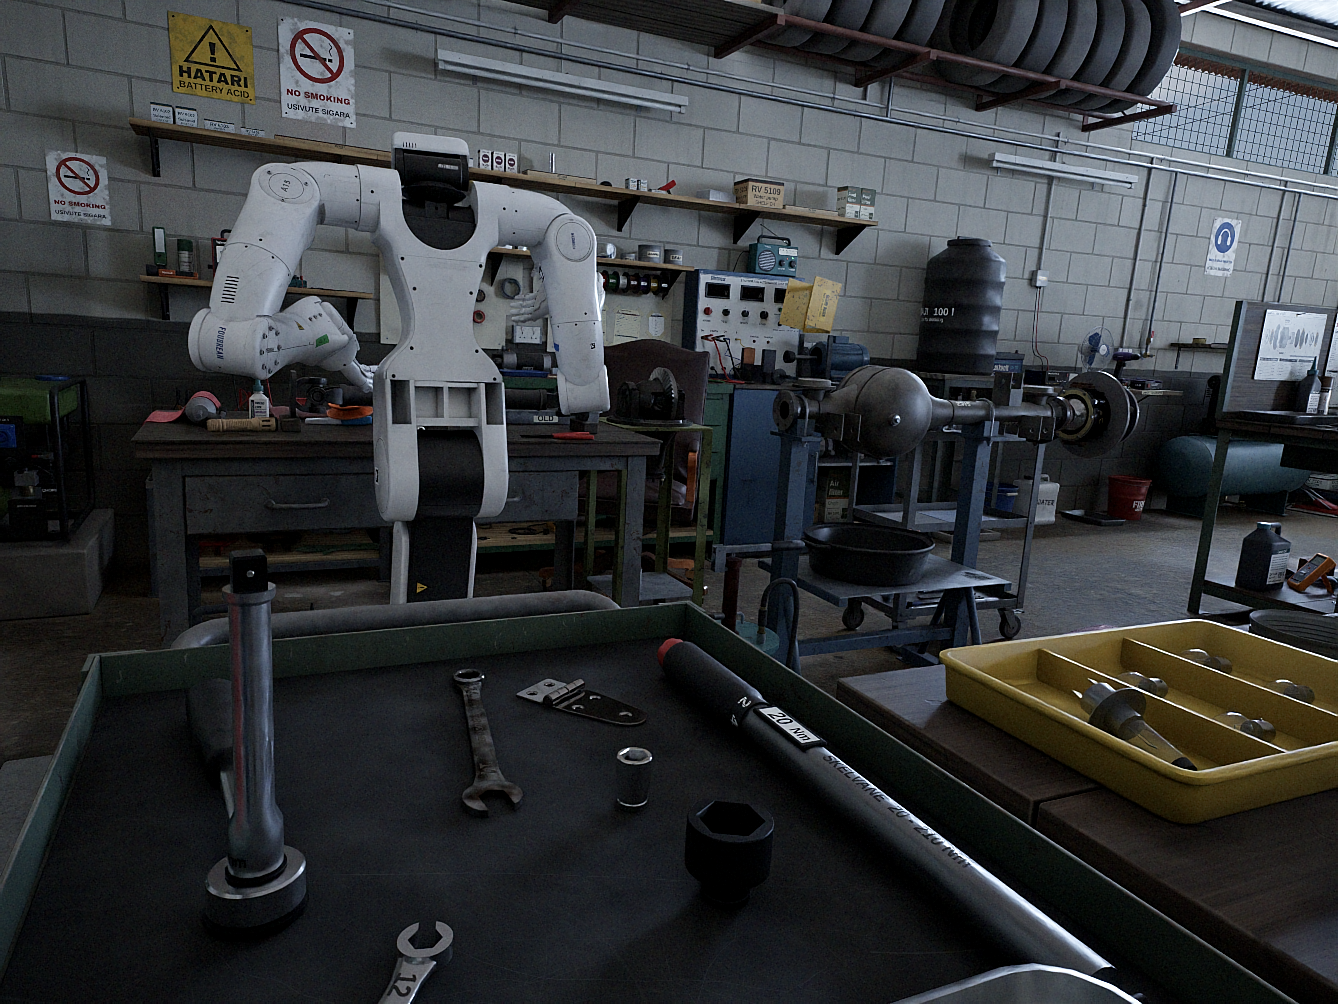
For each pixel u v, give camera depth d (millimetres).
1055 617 3868
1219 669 717
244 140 3603
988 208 5623
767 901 419
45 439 3450
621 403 2767
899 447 2630
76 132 3602
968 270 5113
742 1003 355
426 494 1458
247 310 1231
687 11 4135
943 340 5227
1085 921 417
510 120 4287
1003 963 388
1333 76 6721
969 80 4922
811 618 3652
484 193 1492
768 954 384
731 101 4748
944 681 688
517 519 2151
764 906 416
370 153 3801
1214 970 363
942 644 3037
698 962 377
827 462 4736
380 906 402
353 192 1395
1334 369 4161
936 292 5236
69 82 3565
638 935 391
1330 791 550
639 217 4655
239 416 2245
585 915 402
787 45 4498
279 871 388
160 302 3828
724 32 4385
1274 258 6863
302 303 1488
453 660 695
